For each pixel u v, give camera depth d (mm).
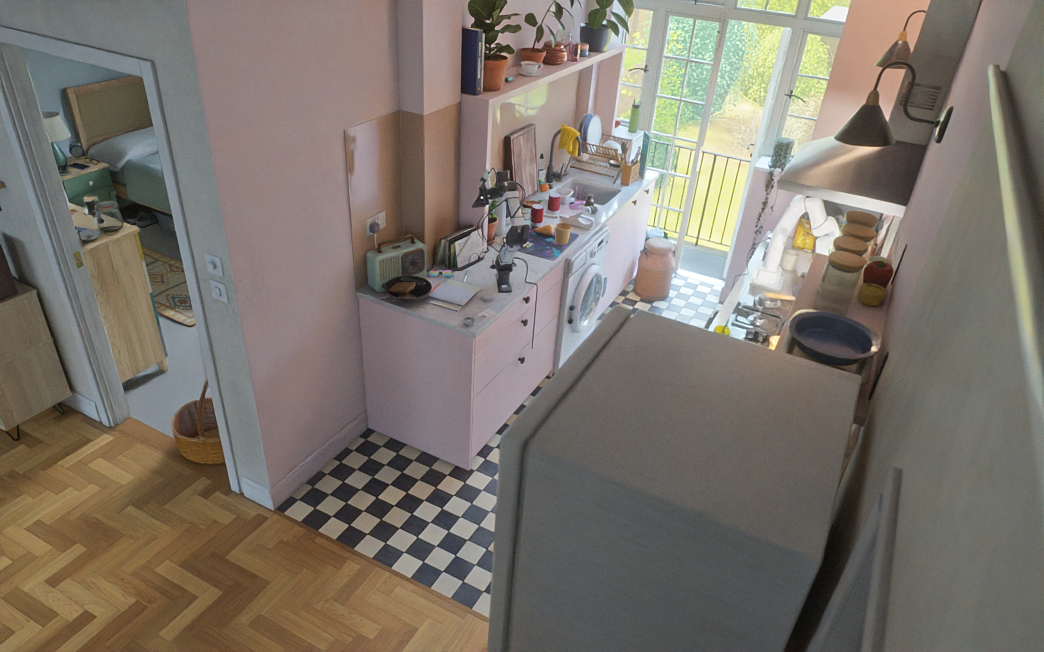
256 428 3307
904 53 3431
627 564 1343
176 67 2475
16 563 3204
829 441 1386
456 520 3589
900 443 1079
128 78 6023
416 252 3658
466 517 3610
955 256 1169
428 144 3558
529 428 1366
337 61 3022
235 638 2971
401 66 3389
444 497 3715
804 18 4761
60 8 2613
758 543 1175
